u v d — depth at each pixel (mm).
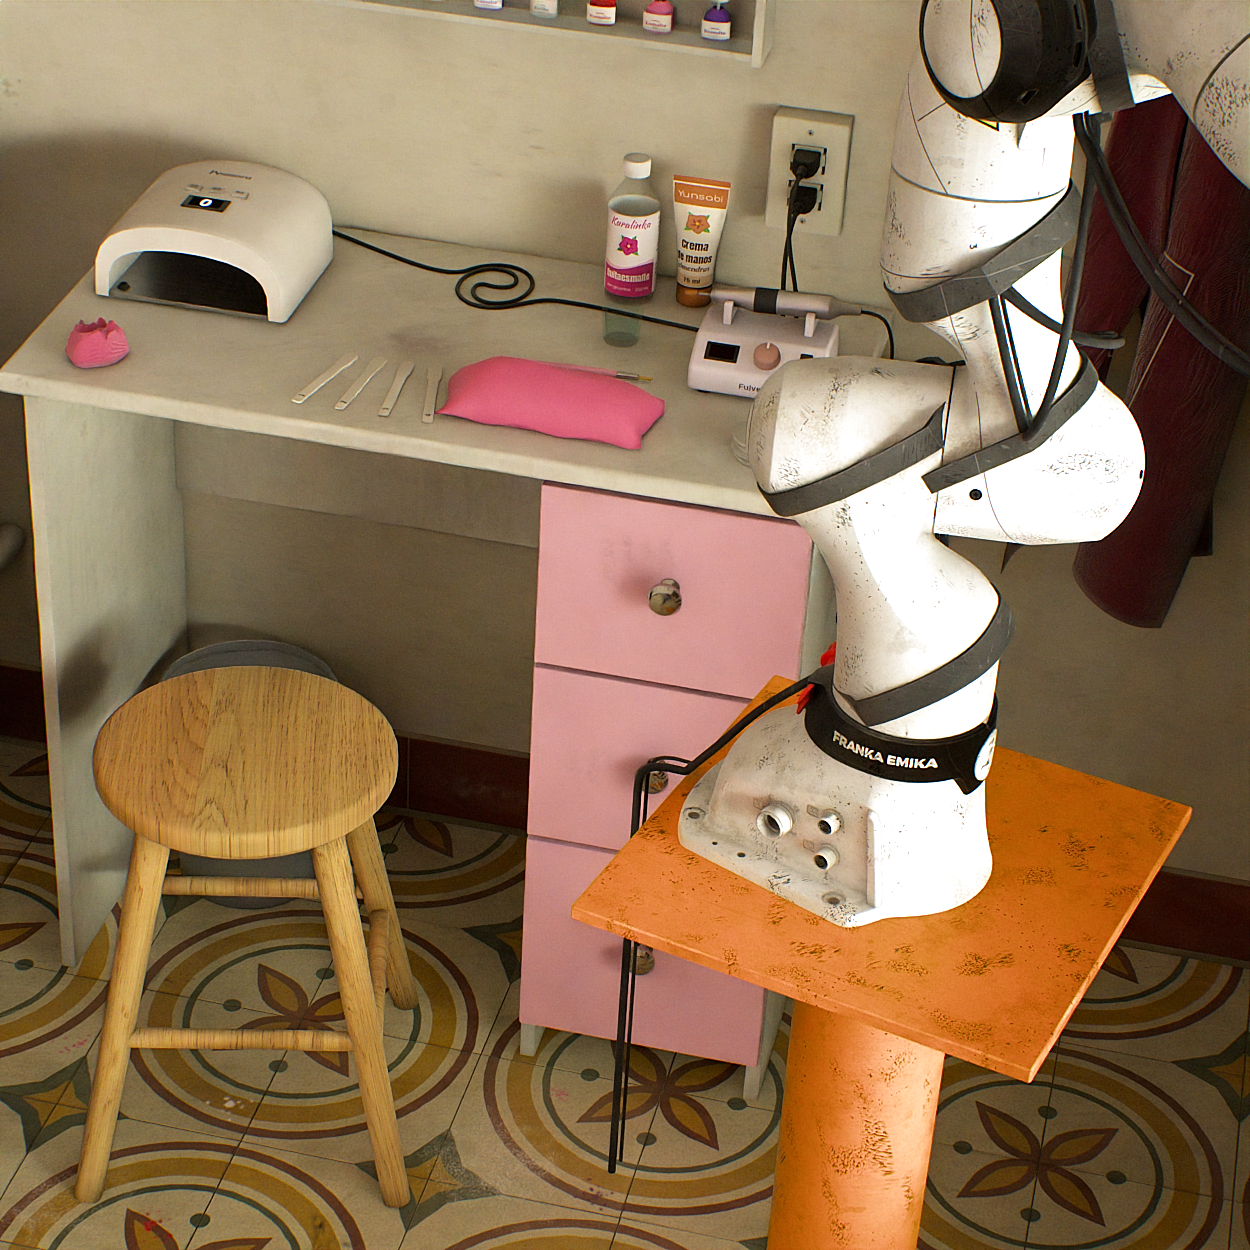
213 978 3235
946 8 1648
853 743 1995
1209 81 1564
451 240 3094
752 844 2084
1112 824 2146
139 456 3157
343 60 3011
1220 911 3318
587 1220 2952
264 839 2720
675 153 2983
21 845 3417
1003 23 1622
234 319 2909
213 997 3209
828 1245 2239
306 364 2838
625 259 2951
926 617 1932
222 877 3079
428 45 2981
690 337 2928
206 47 3039
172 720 2868
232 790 2778
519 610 3325
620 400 2747
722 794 2081
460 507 3221
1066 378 1852
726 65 2920
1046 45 1619
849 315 2828
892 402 1873
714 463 2718
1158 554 2946
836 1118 2170
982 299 1798
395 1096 3091
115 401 2778
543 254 3078
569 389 2743
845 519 1896
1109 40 1613
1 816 3461
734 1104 3108
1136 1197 3022
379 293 2974
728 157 2972
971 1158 3057
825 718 2015
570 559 2781
